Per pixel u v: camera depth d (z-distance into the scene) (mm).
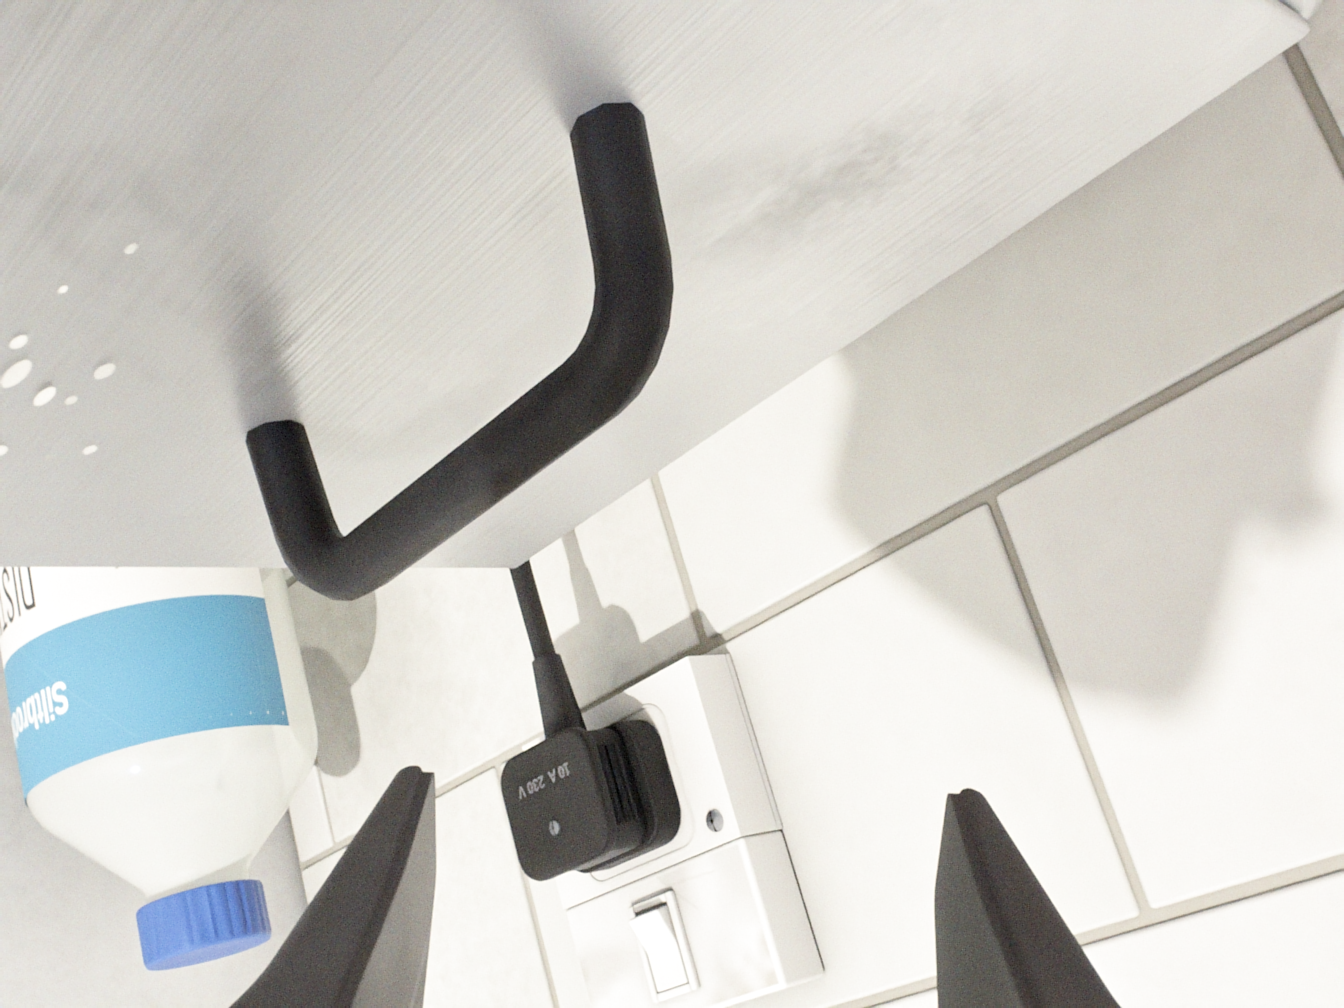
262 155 163
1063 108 203
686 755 396
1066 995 104
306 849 555
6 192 156
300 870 561
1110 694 330
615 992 413
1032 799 342
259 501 248
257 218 174
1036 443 344
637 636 435
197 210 169
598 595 447
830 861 383
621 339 168
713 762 389
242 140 160
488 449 183
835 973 381
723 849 386
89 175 158
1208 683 314
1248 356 311
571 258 203
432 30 152
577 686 452
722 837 386
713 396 261
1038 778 341
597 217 170
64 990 488
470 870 486
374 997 107
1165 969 319
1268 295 307
